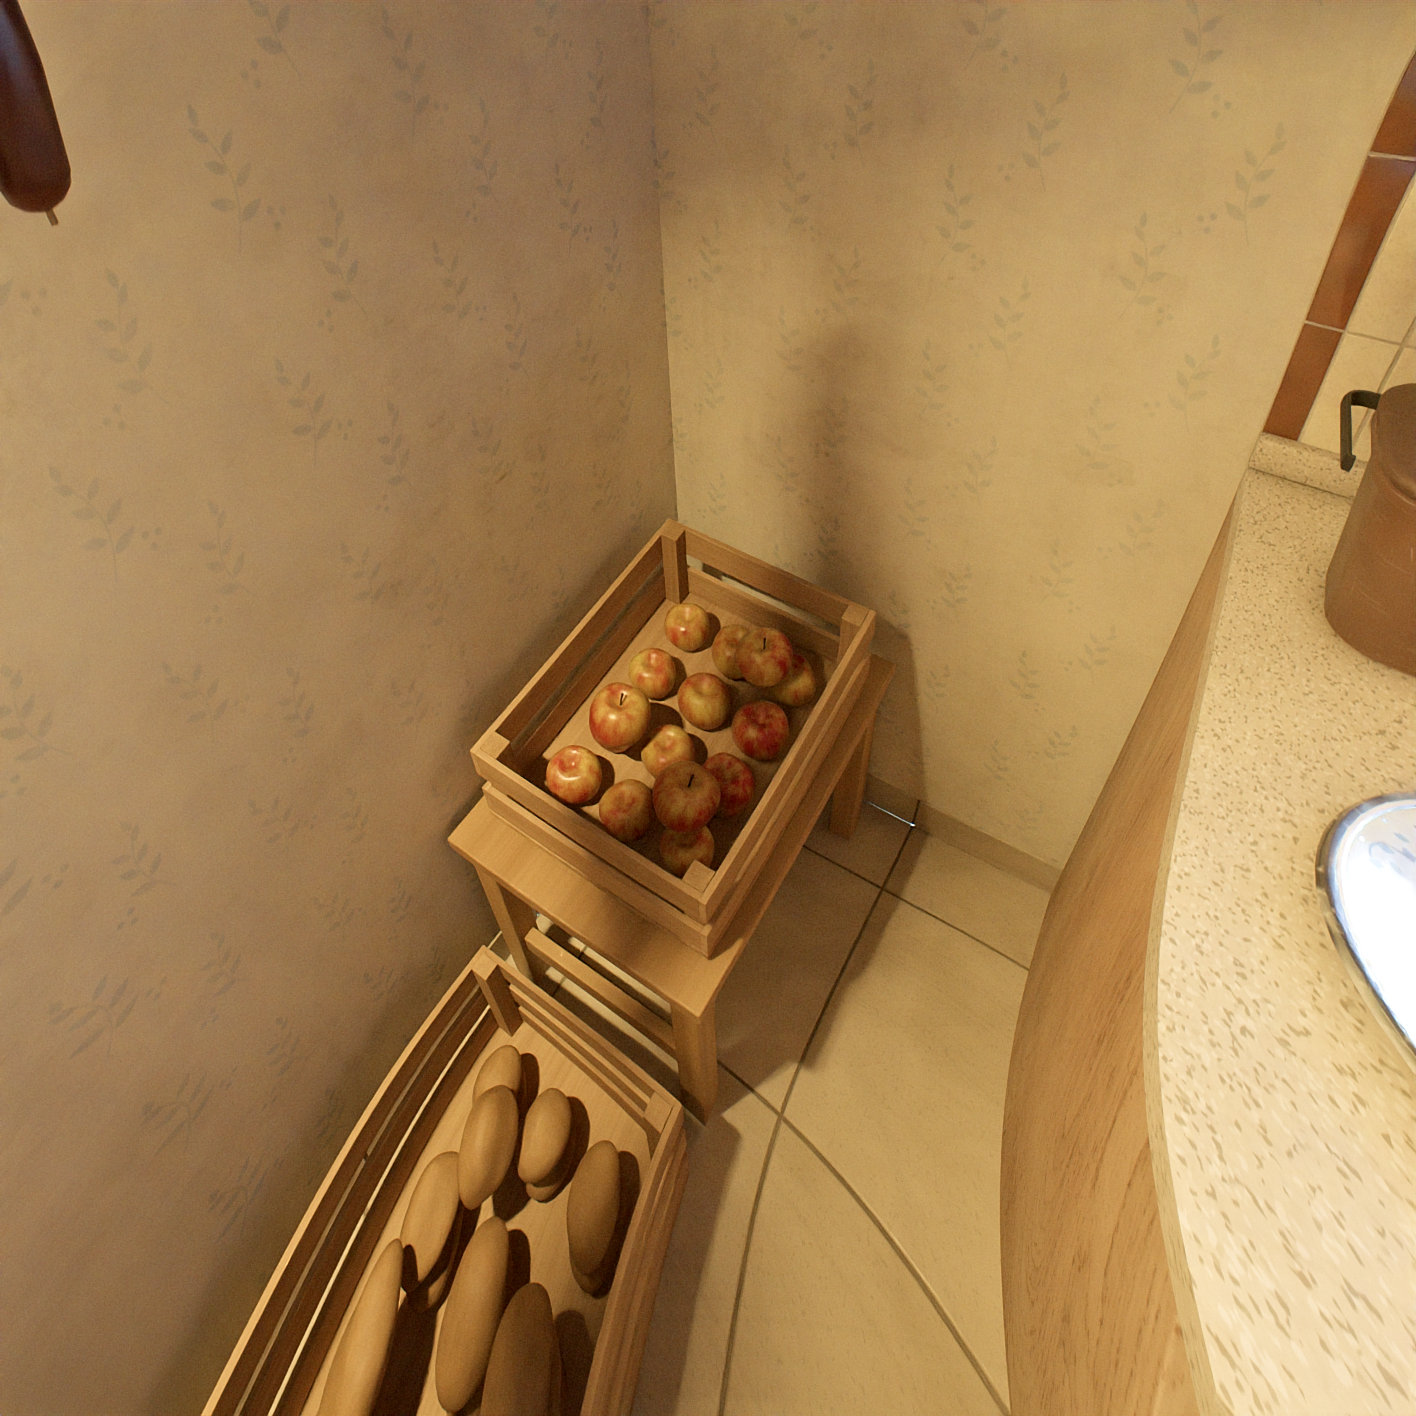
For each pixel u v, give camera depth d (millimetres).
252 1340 904
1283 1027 471
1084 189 784
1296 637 647
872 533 1144
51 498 554
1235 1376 410
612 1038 1190
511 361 917
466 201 800
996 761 1224
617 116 956
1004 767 1221
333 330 714
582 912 957
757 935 1293
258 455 686
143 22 526
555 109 868
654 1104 954
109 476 586
